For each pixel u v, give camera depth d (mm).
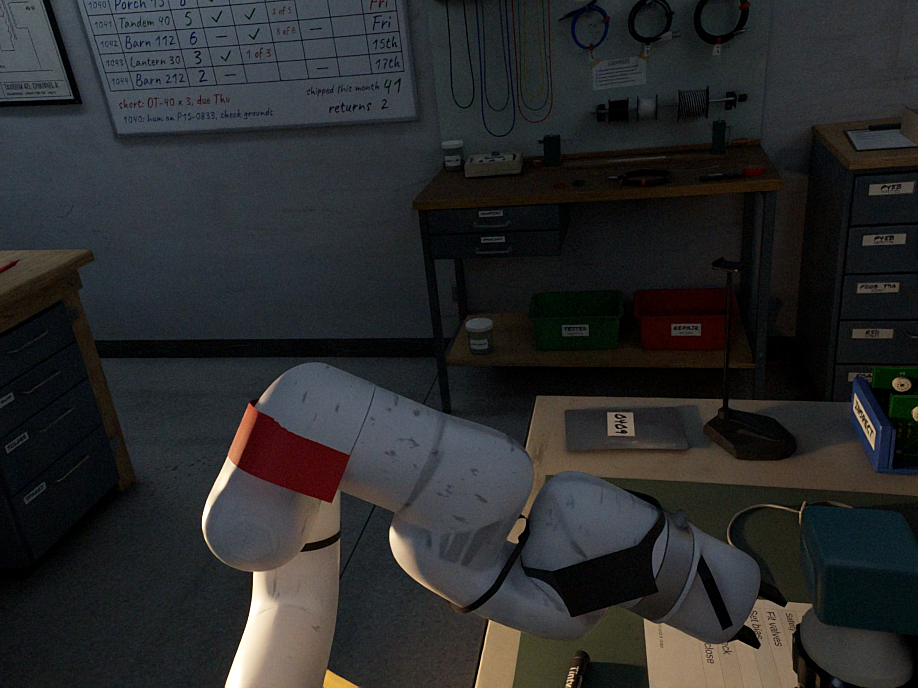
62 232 3859
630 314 3335
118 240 3811
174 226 3715
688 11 2878
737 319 3181
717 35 2813
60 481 2553
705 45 2909
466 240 2842
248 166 3511
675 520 590
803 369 3181
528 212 2751
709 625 584
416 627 2160
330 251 3592
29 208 3843
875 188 2464
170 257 3788
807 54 2879
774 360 3328
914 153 2426
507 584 577
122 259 3850
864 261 2557
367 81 3234
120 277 3895
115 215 3759
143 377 3841
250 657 683
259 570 580
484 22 3035
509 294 3486
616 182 2743
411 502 548
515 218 2769
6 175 3796
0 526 2457
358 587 2325
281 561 576
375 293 3629
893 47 2822
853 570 474
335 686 1001
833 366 2732
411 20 3113
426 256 2926
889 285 2570
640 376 3313
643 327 2966
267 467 529
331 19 3169
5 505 2418
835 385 2739
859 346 2668
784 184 3063
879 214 2493
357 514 2642
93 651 2237
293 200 3530
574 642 890
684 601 578
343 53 3211
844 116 2933
